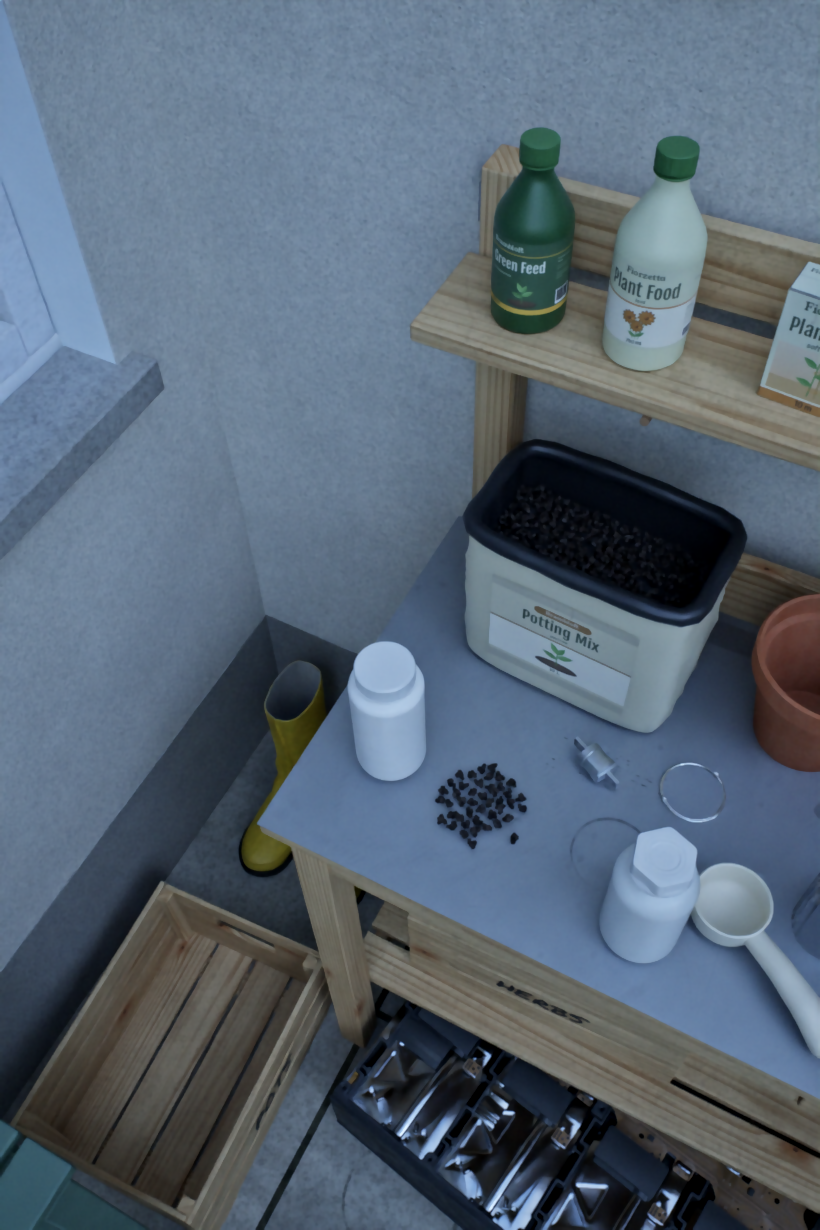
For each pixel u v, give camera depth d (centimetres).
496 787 114.0
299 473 156.1
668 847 92.2
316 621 186.1
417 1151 155.4
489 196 99.8
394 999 181.8
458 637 125.6
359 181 112.4
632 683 109.9
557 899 106.6
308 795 113.9
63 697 144.7
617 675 109.9
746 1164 146.0
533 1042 155.9
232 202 123.0
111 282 122.7
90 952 179.0
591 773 112.6
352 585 171.9
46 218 115.4
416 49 98.4
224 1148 151.6
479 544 107.6
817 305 83.3
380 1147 159.7
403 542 156.7
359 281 122.9
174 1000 181.2
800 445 88.7
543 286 93.2
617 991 101.2
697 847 109.5
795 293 83.6
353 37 100.5
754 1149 147.0
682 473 121.4
